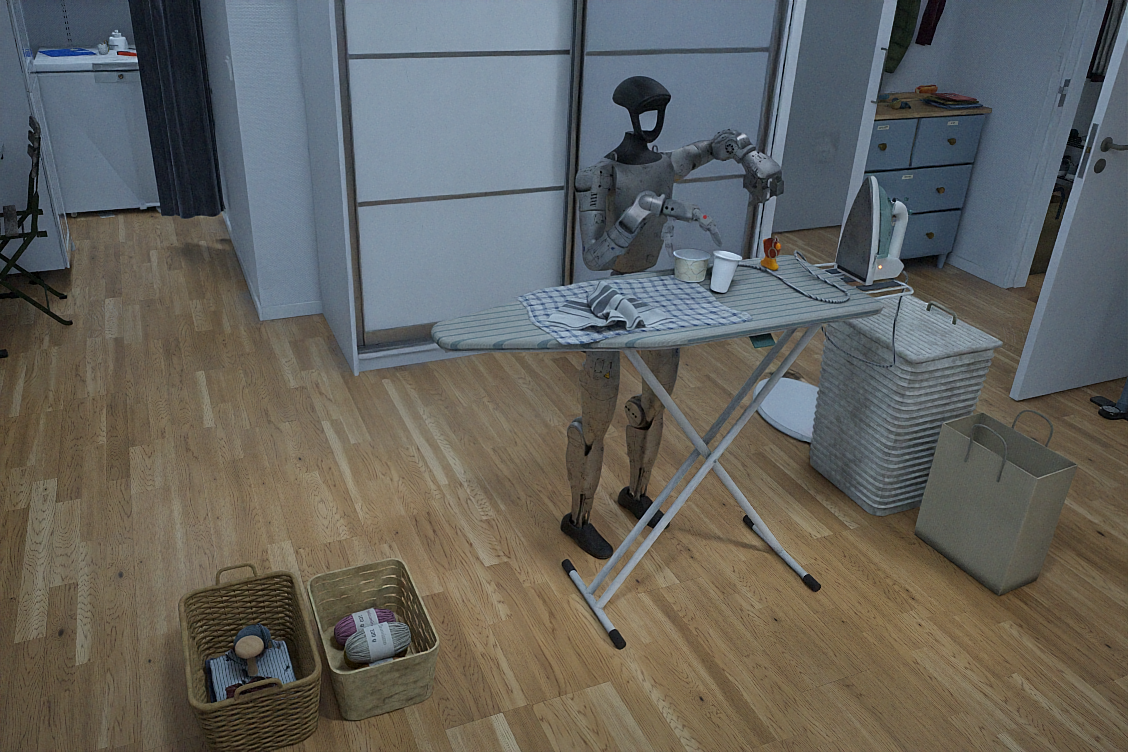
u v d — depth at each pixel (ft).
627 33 11.442
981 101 15.571
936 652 7.849
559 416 11.176
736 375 12.354
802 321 6.863
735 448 10.681
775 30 12.184
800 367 12.651
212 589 7.244
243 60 11.728
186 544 8.720
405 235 11.564
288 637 7.633
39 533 8.776
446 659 7.544
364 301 11.730
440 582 8.387
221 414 10.888
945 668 7.686
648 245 7.833
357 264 11.475
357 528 9.047
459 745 6.786
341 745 6.743
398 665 6.779
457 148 11.342
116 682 7.185
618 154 7.538
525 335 6.379
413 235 11.607
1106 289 11.686
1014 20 14.758
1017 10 14.681
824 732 7.033
